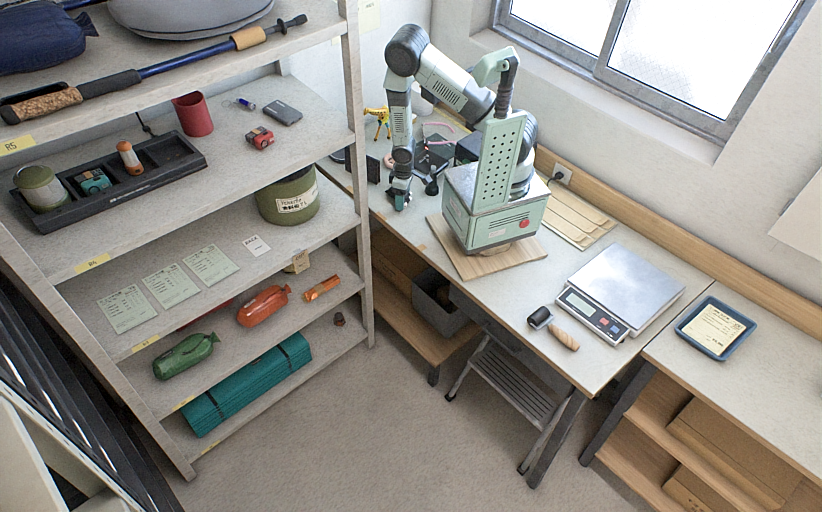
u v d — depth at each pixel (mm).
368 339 2481
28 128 1066
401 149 1710
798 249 1415
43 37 1132
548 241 1848
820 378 1556
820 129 1388
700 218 1723
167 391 1853
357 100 1547
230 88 1744
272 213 1802
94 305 1624
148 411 1750
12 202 1394
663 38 1658
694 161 1645
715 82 1615
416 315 2432
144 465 1704
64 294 1646
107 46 1250
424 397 2402
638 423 1827
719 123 1653
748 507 1683
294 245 1792
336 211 1896
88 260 1293
